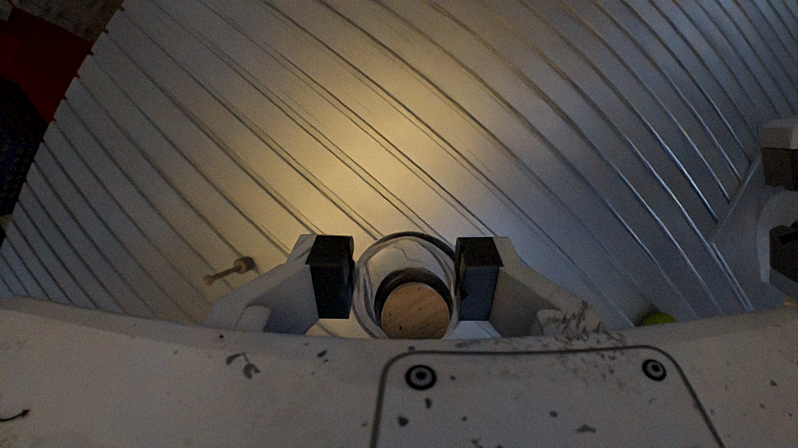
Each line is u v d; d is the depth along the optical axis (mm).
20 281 453
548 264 442
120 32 405
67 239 447
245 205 434
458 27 412
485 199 434
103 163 427
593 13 405
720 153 433
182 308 460
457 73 417
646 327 50
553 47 412
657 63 411
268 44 412
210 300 460
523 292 75
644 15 403
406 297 75
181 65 425
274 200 434
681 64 414
